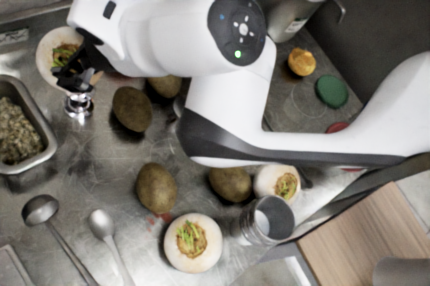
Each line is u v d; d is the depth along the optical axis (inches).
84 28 15.30
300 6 34.01
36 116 24.49
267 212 27.74
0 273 20.74
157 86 29.64
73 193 25.90
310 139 15.80
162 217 27.48
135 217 26.79
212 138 15.84
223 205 29.65
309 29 43.49
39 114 24.60
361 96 41.89
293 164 16.49
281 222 26.75
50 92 28.12
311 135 15.98
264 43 14.42
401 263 34.08
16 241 23.54
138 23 15.28
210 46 13.09
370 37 38.10
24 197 24.69
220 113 16.02
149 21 14.58
